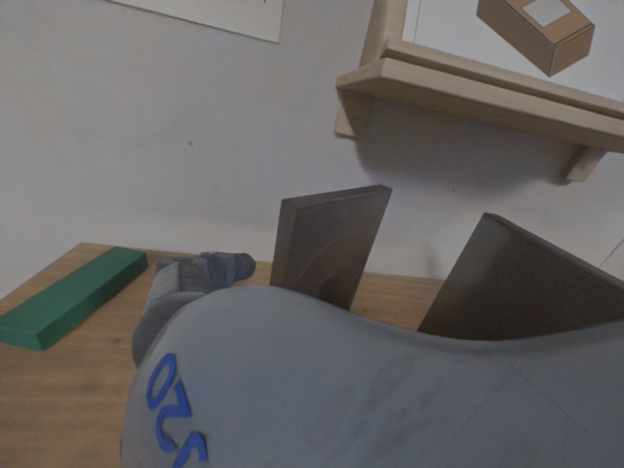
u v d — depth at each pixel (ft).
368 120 1.132
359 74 0.726
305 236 0.565
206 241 1.359
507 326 0.645
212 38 0.940
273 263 0.595
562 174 1.343
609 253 1.684
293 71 1.014
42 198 1.169
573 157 1.303
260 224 1.339
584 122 0.669
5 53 0.907
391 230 1.434
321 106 1.086
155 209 1.245
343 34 0.970
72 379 0.718
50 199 1.174
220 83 1.011
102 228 1.268
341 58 1.007
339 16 0.942
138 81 0.983
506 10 0.624
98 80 0.970
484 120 1.061
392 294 1.369
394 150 1.210
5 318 0.754
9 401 0.647
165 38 0.927
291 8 0.918
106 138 1.071
